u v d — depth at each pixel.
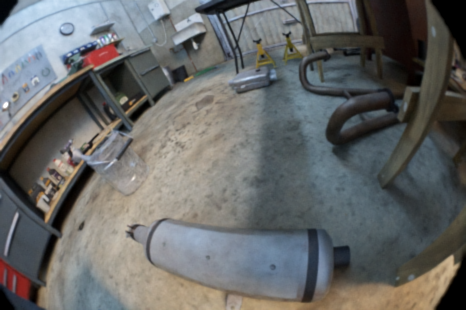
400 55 0.365
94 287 0.326
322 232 0.205
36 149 0.825
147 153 0.906
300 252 0.180
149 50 1.811
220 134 0.713
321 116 0.531
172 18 1.759
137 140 1.189
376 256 0.170
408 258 0.110
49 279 0.369
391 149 0.297
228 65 1.994
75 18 0.885
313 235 0.203
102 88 1.177
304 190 0.367
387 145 0.313
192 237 0.268
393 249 0.152
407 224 0.159
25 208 0.422
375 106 0.222
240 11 1.697
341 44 0.522
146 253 0.294
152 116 1.544
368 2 0.268
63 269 0.427
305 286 0.151
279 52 1.637
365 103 0.233
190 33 1.837
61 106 1.077
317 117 0.537
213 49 2.284
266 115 0.680
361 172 0.316
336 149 0.403
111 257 0.424
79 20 0.968
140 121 1.660
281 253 0.191
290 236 0.220
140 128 1.423
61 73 1.020
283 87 0.829
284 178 0.419
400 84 0.429
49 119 0.948
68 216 0.855
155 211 0.522
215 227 0.299
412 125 0.125
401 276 0.090
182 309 0.246
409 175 0.218
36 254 0.377
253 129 0.641
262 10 1.590
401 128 0.309
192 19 1.887
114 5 1.438
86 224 0.649
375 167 0.299
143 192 0.635
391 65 0.583
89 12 1.059
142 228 0.379
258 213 0.377
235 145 0.612
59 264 0.466
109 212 0.635
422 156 0.208
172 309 0.249
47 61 0.760
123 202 0.645
